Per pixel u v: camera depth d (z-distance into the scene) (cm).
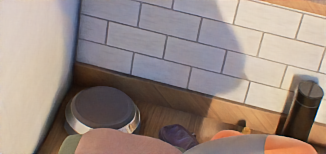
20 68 155.3
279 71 193.5
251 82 197.4
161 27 193.1
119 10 192.7
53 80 187.8
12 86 152.8
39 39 164.6
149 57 199.6
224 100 202.3
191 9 187.9
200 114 206.3
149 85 204.0
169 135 196.5
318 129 200.7
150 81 204.0
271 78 195.3
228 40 191.1
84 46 202.1
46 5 163.2
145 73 203.1
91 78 206.9
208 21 189.0
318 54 187.9
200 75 199.6
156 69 201.5
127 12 192.6
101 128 173.1
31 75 165.5
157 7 189.7
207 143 106.7
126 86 205.9
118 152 168.1
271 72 194.2
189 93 202.8
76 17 195.8
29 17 152.5
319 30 183.7
